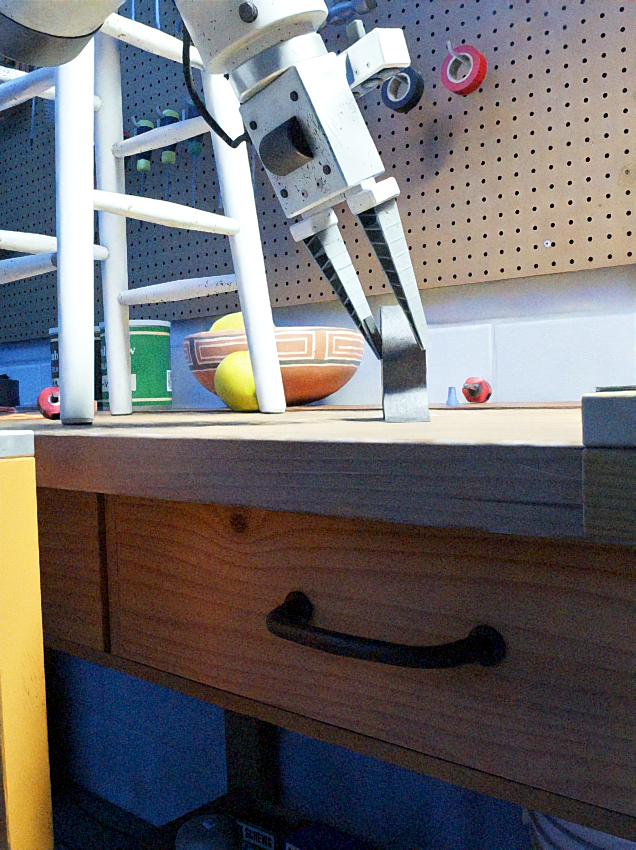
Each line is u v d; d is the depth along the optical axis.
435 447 0.351
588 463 0.274
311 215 0.581
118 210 0.762
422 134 1.216
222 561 0.542
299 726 0.508
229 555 0.537
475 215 1.164
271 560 0.512
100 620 0.639
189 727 1.670
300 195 0.560
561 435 0.347
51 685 2.019
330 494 0.391
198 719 1.650
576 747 0.384
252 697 0.529
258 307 0.893
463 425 0.473
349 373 1.196
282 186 0.569
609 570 0.370
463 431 0.404
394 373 0.575
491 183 1.145
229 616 0.540
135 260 1.685
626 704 0.367
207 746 1.635
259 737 1.457
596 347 1.078
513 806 1.186
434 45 1.195
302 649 0.498
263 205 1.438
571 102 1.062
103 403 1.531
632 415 0.263
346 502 0.385
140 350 1.496
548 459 0.317
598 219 1.047
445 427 0.454
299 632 0.438
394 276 0.558
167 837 1.332
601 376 1.075
